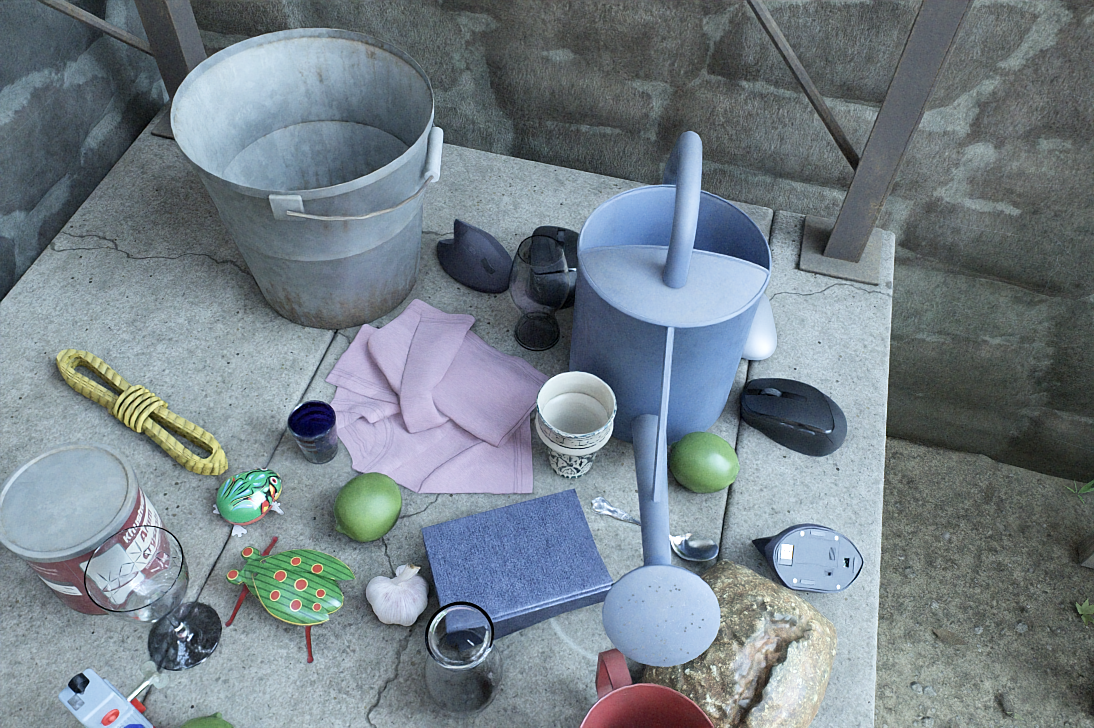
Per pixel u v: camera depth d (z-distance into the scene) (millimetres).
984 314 1473
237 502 916
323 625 879
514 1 1242
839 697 855
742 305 857
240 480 928
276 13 1362
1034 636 1554
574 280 1114
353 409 1017
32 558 774
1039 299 1424
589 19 1235
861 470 1002
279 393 1036
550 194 1246
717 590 838
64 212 1261
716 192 1409
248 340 1079
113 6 1283
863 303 1147
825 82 1222
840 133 1091
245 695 838
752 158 1344
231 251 1163
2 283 1179
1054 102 1170
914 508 1686
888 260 1193
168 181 1234
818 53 1193
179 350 1067
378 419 1008
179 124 947
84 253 1152
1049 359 1517
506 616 833
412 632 877
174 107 948
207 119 1005
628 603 643
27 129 1159
